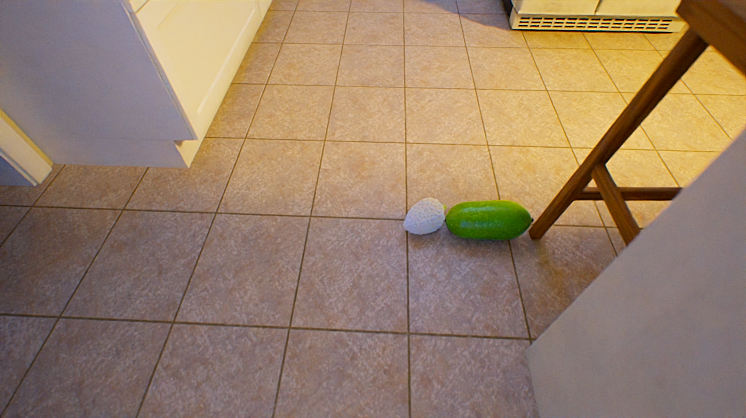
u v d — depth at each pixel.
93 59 0.887
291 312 0.873
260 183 1.128
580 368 0.583
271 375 0.785
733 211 0.332
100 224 1.036
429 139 1.249
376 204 1.074
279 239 1.000
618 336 0.490
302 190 1.110
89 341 0.832
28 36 0.849
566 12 1.587
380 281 0.920
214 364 0.799
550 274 0.929
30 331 0.847
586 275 0.927
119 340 0.833
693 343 0.371
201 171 1.162
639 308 0.451
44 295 0.903
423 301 0.887
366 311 0.872
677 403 0.389
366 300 0.889
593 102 1.371
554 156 1.194
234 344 0.826
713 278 0.350
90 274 0.938
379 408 0.744
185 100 0.999
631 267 0.468
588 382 0.559
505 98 1.390
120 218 1.048
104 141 1.098
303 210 1.062
